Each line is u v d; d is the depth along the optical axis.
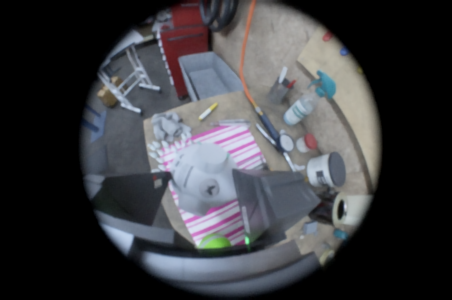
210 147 0.124
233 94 0.387
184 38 0.604
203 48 0.780
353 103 0.179
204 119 0.326
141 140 1.071
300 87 0.347
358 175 0.218
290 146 0.299
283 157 0.328
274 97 0.381
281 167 0.314
